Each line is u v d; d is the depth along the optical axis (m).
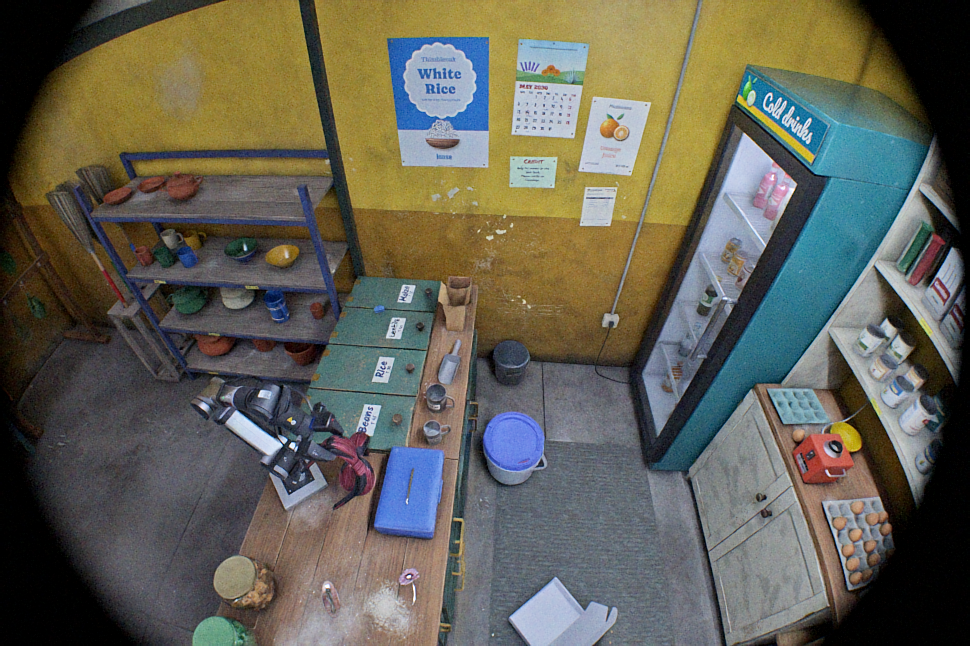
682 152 1.791
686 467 2.183
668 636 1.655
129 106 1.799
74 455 2.185
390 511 1.153
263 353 2.651
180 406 2.493
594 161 1.857
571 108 1.710
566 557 1.924
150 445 2.283
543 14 1.483
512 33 1.537
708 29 1.453
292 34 1.580
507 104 1.722
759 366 1.598
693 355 1.638
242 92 1.748
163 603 1.677
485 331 2.659
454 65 1.632
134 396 2.529
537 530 2.019
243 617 0.995
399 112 1.776
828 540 1.163
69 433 2.289
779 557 1.343
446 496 1.268
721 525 1.768
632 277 2.278
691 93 1.620
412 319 1.807
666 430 1.977
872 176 1.036
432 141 1.853
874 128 0.968
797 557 1.249
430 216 2.117
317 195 1.863
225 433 2.372
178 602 1.692
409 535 1.159
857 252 1.206
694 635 1.651
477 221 2.116
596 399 2.594
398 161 1.930
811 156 1.065
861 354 1.264
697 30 1.461
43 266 2.358
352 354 1.660
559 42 1.544
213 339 2.499
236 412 1.128
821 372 1.536
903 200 1.066
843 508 1.226
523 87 1.670
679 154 1.798
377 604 1.043
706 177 1.857
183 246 2.223
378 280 1.997
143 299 2.176
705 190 1.723
